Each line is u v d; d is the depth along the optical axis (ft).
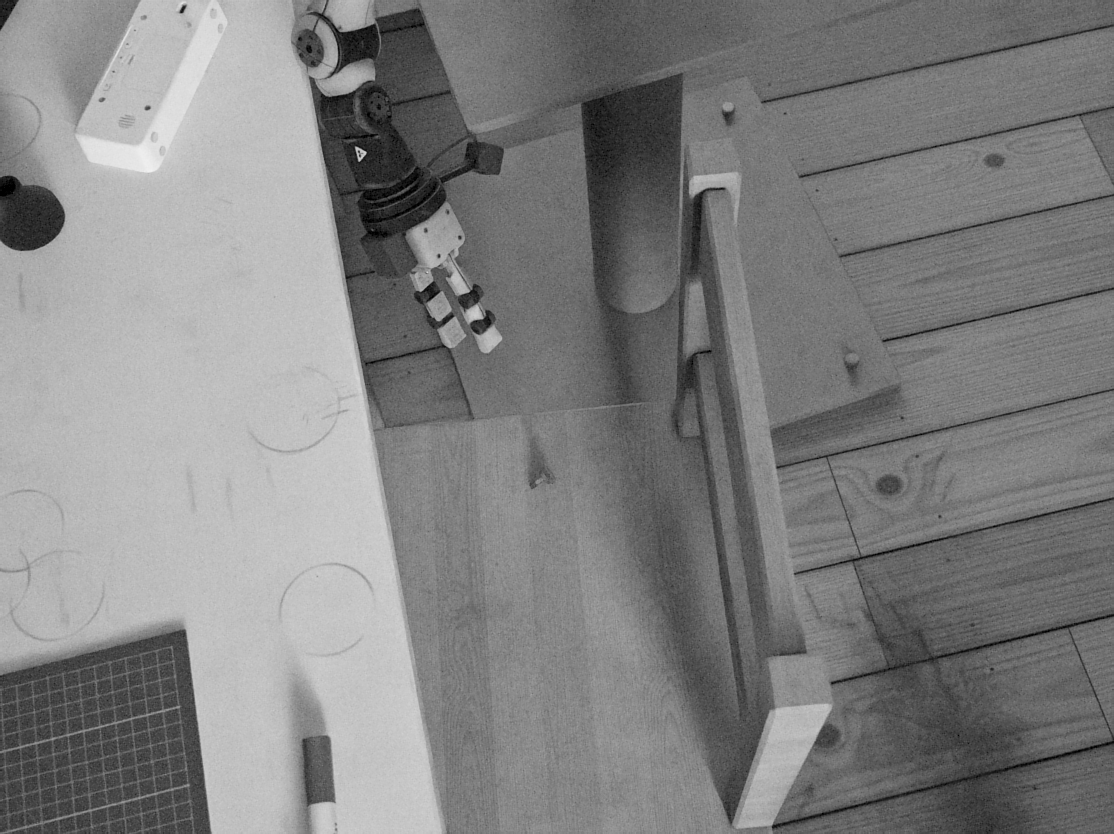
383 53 6.634
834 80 6.409
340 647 2.808
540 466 4.003
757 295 5.866
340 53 3.171
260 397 3.078
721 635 3.748
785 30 3.663
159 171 3.374
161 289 3.220
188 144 3.406
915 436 5.581
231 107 3.451
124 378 3.119
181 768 2.706
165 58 3.405
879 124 6.282
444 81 6.536
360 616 2.836
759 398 2.643
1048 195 6.060
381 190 3.358
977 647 5.181
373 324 5.960
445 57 3.688
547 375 5.751
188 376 3.112
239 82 3.485
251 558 2.906
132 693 2.780
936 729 5.054
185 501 2.974
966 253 5.952
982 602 5.258
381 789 2.676
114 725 2.753
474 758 3.637
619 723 3.657
